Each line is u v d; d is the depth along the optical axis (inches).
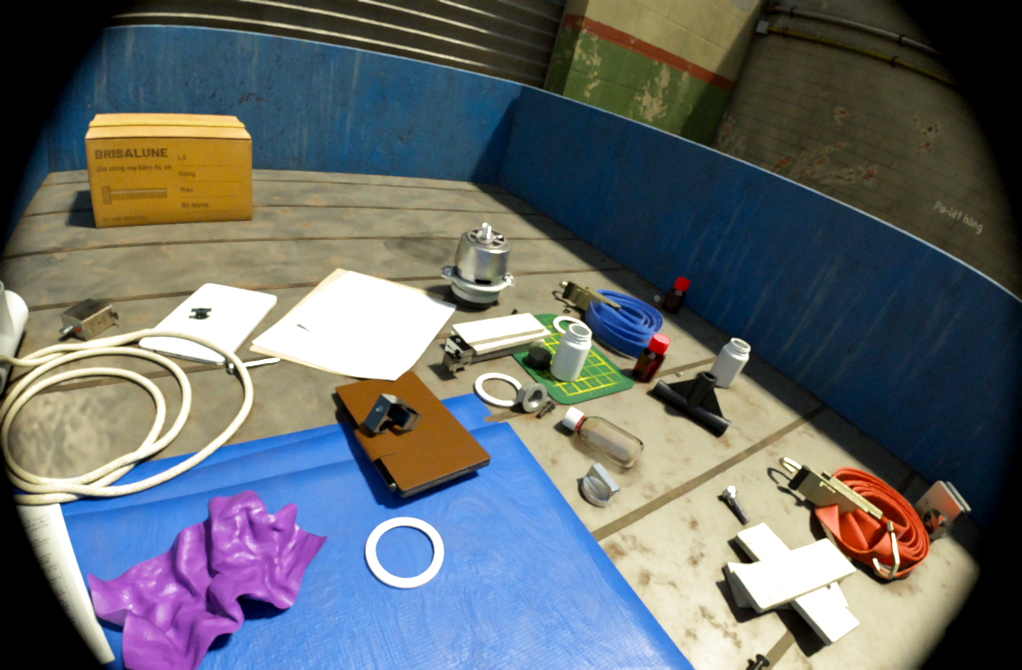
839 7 86.01
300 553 14.91
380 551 16.22
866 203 90.88
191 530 13.90
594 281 43.80
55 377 17.85
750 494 23.70
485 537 17.81
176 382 20.35
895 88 81.33
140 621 10.93
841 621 16.42
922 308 28.08
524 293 37.71
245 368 21.69
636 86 94.62
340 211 43.13
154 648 10.61
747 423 29.45
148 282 26.22
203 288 26.54
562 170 55.30
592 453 23.53
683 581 18.24
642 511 20.94
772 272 36.67
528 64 86.96
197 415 19.15
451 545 17.16
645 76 94.26
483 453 19.90
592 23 80.47
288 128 47.69
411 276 35.29
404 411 19.86
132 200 30.47
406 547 16.62
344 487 18.10
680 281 40.35
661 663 14.99
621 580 17.56
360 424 20.17
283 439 19.35
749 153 110.71
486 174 64.93
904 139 82.28
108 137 27.22
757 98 106.39
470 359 25.39
